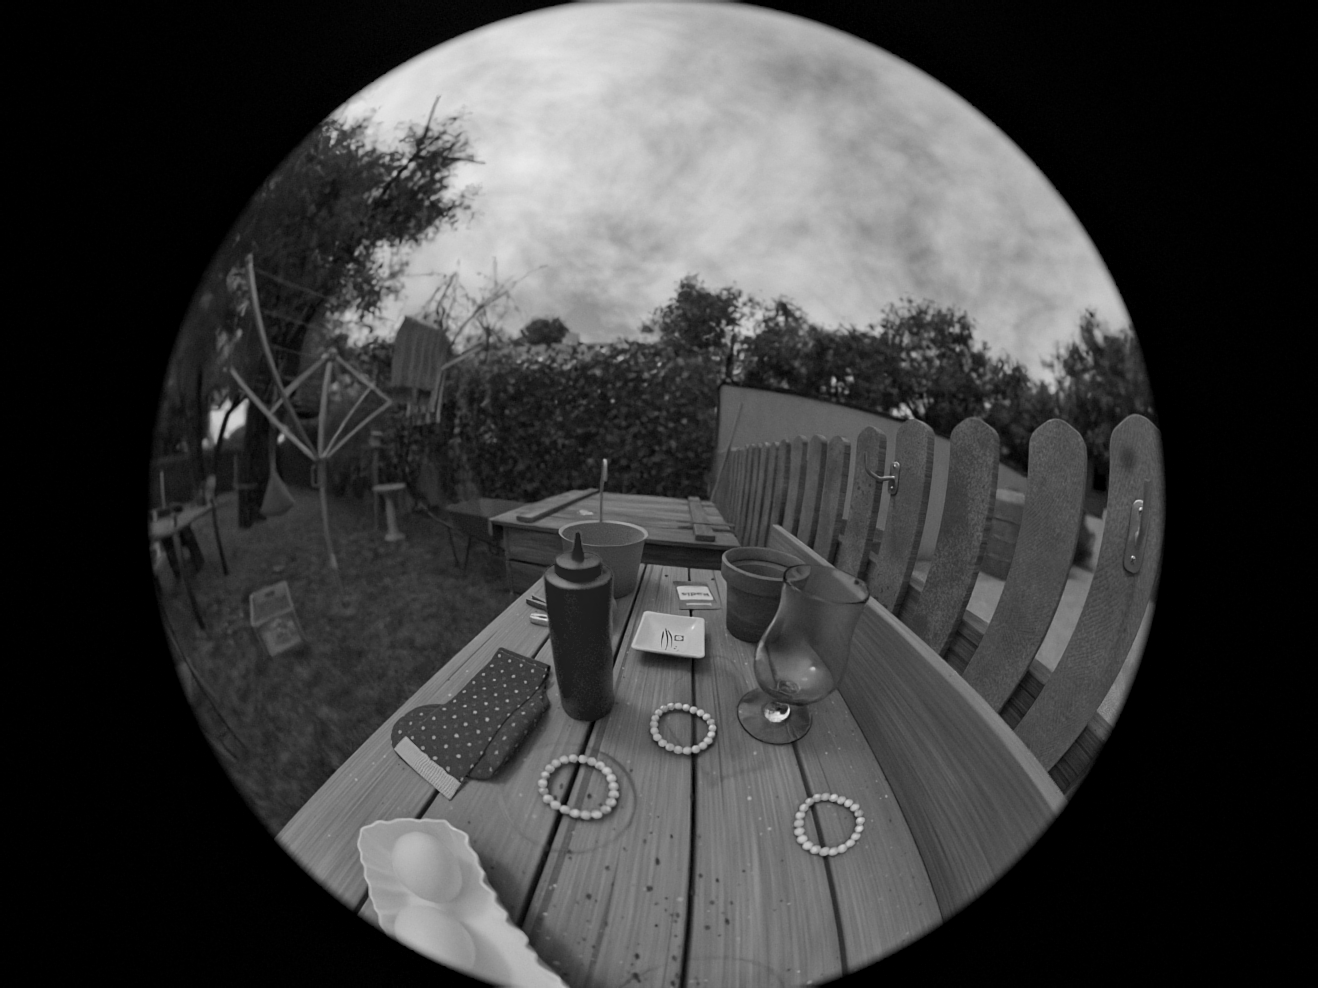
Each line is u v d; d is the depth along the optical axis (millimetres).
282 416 1310
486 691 204
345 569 1364
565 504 1120
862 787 99
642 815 112
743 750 176
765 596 312
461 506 2095
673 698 248
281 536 1194
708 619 413
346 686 487
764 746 177
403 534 2395
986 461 139
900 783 77
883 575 317
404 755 91
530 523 837
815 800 102
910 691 127
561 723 197
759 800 119
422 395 1050
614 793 125
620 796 129
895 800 68
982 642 111
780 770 146
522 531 847
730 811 113
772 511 896
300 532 1525
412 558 1935
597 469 2843
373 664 724
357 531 2214
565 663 190
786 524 759
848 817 75
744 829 94
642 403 2735
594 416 2912
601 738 188
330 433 2670
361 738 332
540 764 145
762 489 1038
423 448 3196
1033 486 76
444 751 117
